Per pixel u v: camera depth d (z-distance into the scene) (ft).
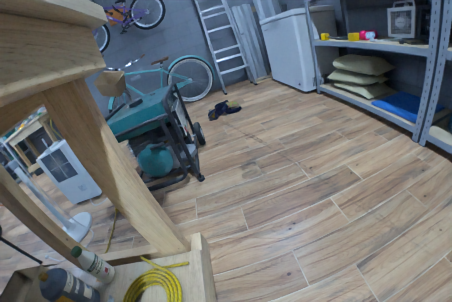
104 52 7.735
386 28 3.238
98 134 1.002
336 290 1.431
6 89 0.335
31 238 3.524
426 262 1.186
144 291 1.417
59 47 0.591
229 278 1.939
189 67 8.975
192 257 1.644
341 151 3.105
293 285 1.648
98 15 0.827
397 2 2.387
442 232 1.300
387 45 2.432
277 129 4.456
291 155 3.493
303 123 4.325
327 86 5.142
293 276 1.732
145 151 3.207
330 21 4.536
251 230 2.433
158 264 1.653
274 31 5.903
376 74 3.285
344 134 3.473
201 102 8.479
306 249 1.944
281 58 6.351
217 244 2.397
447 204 1.486
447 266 1.040
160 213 1.456
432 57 1.707
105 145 1.045
